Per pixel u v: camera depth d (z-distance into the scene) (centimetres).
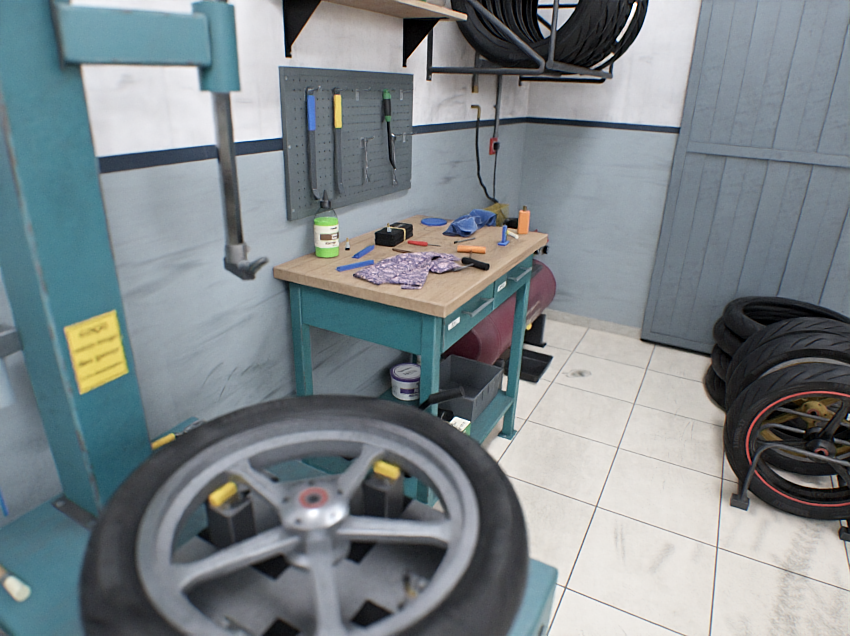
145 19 80.2
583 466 217.2
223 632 59.6
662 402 264.0
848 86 239.4
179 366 136.8
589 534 183.4
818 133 251.6
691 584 164.3
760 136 263.8
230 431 90.1
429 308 136.7
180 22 83.5
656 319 317.8
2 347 87.5
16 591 81.6
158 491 76.9
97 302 89.1
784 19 243.4
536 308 286.4
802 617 153.0
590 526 186.8
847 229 257.8
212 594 80.5
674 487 206.4
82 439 91.7
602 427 243.0
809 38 240.6
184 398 140.3
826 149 251.5
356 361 211.5
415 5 159.4
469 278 153.7
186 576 67.0
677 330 314.7
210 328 143.3
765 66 252.5
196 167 128.6
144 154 116.1
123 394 97.1
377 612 78.7
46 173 77.7
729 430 189.5
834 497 182.4
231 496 87.2
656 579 166.1
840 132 246.6
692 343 311.0
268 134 146.6
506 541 68.3
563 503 197.3
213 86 91.0
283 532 74.5
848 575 167.0
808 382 170.0
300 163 157.6
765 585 163.8
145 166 116.9
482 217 207.5
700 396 270.1
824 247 265.7
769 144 263.0
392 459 92.4
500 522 71.5
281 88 146.0
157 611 58.8
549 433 237.8
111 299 91.3
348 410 97.1
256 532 89.7
